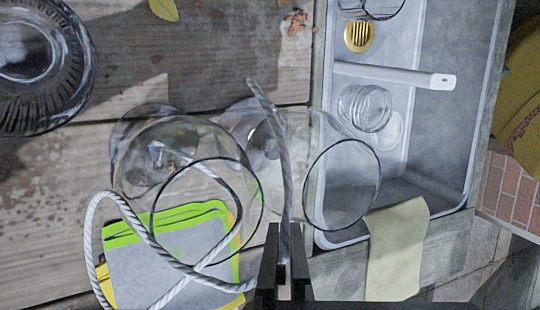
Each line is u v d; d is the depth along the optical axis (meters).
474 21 0.533
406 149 0.660
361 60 0.567
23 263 0.309
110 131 0.314
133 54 0.307
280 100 0.384
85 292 0.344
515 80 0.682
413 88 0.630
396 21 0.579
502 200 1.825
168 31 0.315
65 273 0.327
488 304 2.567
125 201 0.213
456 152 0.584
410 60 0.615
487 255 2.388
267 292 0.091
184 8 0.316
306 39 0.379
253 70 0.361
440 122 0.599
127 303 0.336
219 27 0.334
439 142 0.606
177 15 0.313
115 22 0.295
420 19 0.600
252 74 0.361
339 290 0.503
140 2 0.299
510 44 0.710
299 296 0.099
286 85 0.382
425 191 0.618
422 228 0.545
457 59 0.562
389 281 0.544
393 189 0.618
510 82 0.690
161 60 0.318
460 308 0.093
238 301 0.404
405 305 0.095
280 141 0.167
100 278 0.327
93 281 0.250
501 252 2.465
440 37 0.579
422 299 2.167
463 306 0.094
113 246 0.324
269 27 0.357
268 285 0.093
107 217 0.332
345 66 0.511
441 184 0.613
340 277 0.497
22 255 0.307
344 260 0.492
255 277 0.173
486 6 0.517
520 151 0.719
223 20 0.335
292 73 0.382
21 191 0.295
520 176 1.738
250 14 0.345
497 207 1.851
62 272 0.326
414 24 0.598
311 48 0.381
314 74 0.395
